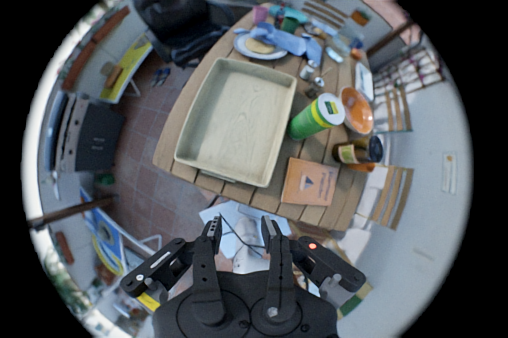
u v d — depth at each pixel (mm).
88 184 886
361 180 386
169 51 494
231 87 341
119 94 689
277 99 349
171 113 343
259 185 322
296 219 379
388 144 712
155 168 1063
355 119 364
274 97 348
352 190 386
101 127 632
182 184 1085
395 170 600
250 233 401
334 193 381
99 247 917
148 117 1027
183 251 71
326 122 195
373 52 530
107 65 442
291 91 324
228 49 336
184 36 523
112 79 595
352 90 311
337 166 377
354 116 365
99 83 570
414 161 400
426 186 258
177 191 1086
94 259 780
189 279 1145
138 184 1060
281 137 318
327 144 373
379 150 204
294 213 377
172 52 489
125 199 1057
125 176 1045
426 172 271
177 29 485
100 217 737
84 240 671
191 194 1093
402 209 327
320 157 372
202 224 1112
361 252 662
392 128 457
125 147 1027
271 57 329
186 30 523
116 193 1040
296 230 972
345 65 358
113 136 835
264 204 371
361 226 803
